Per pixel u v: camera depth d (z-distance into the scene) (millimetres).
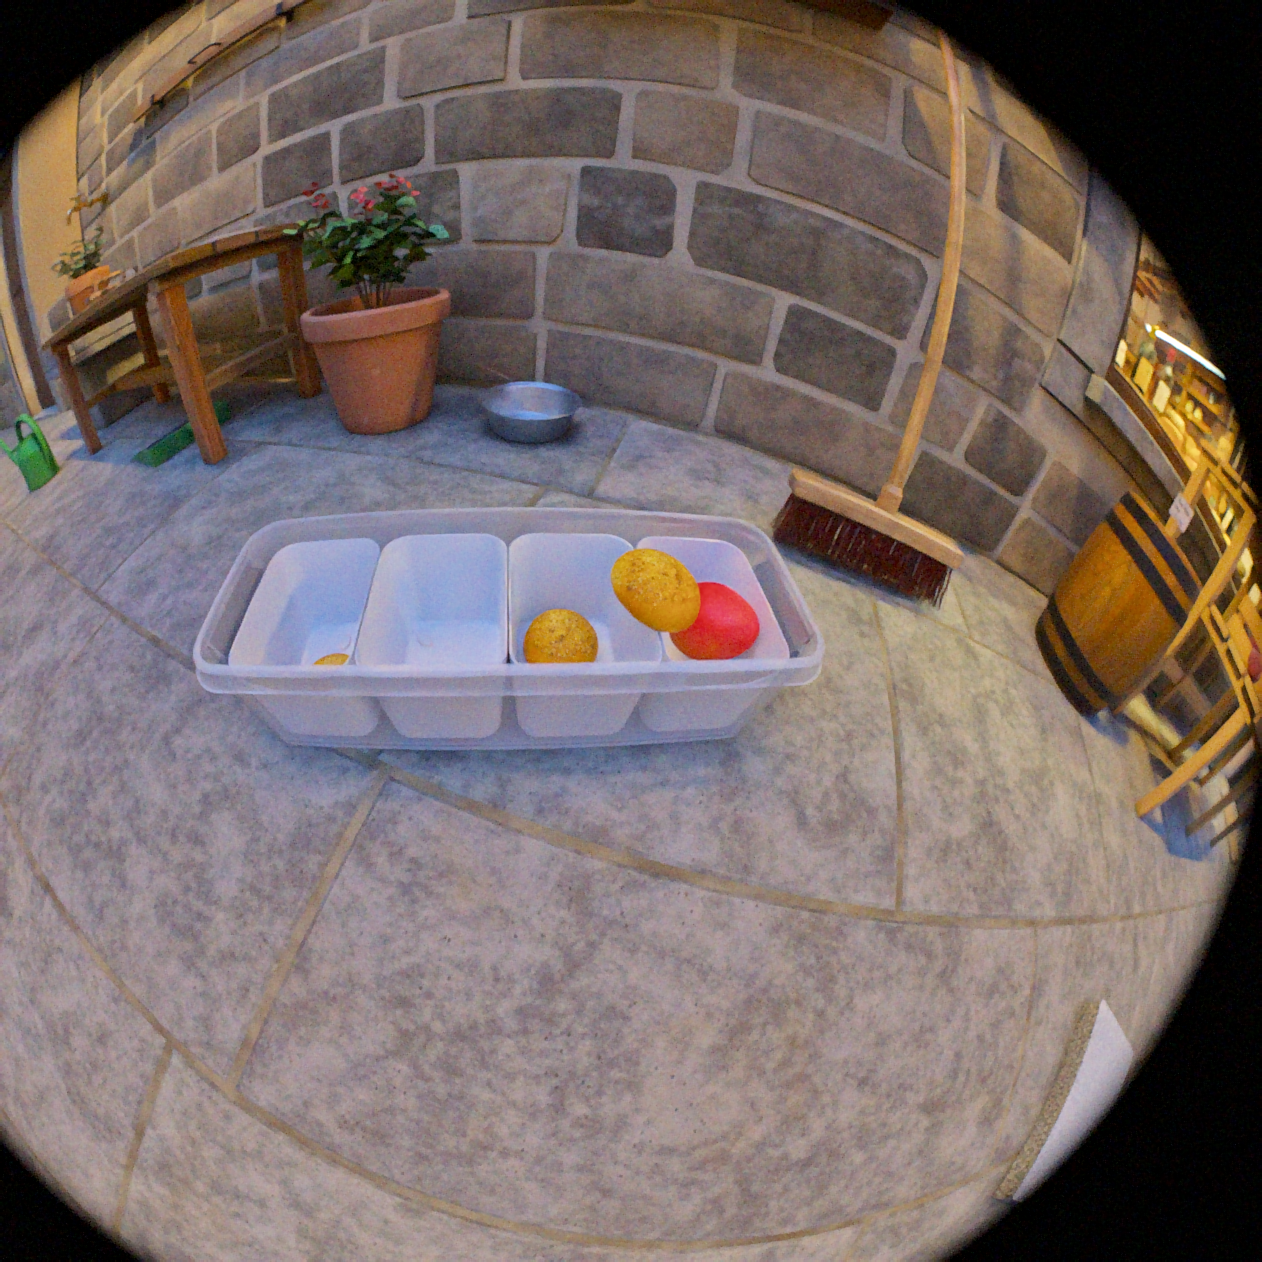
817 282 521
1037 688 474
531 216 595
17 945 169
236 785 353
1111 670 343
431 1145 183
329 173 551
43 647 422
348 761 382
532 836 354
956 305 402
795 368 663
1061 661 465
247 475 690
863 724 429
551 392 798
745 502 683
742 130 349
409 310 578
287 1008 240
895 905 302
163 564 538
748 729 423
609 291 680
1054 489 498
